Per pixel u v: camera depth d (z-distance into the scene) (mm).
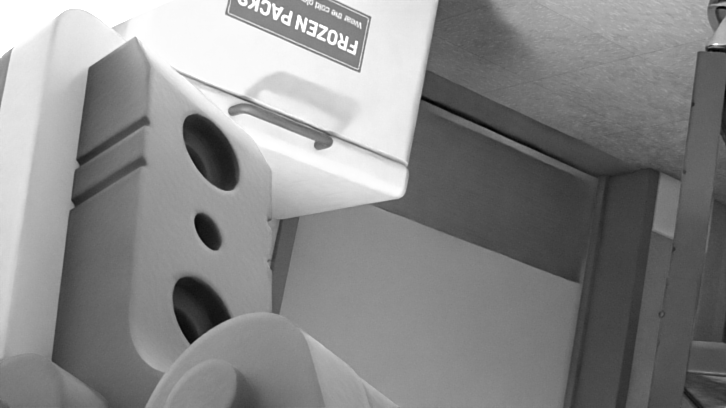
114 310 96
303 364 73
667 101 3078
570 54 2940
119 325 94
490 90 3219
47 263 101
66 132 110
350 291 3155
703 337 3574
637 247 3458
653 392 2288
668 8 2643
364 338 3164
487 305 3372
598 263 3549
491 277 3388
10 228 102
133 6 610
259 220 113
